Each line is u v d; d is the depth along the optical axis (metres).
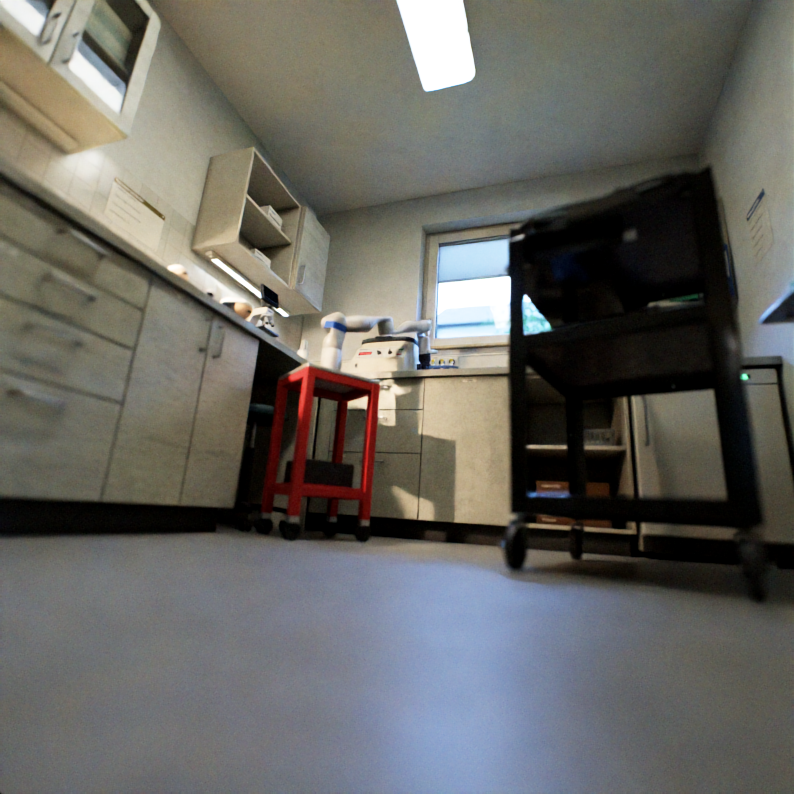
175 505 1.615
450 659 0.414
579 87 2.568
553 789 0.220
